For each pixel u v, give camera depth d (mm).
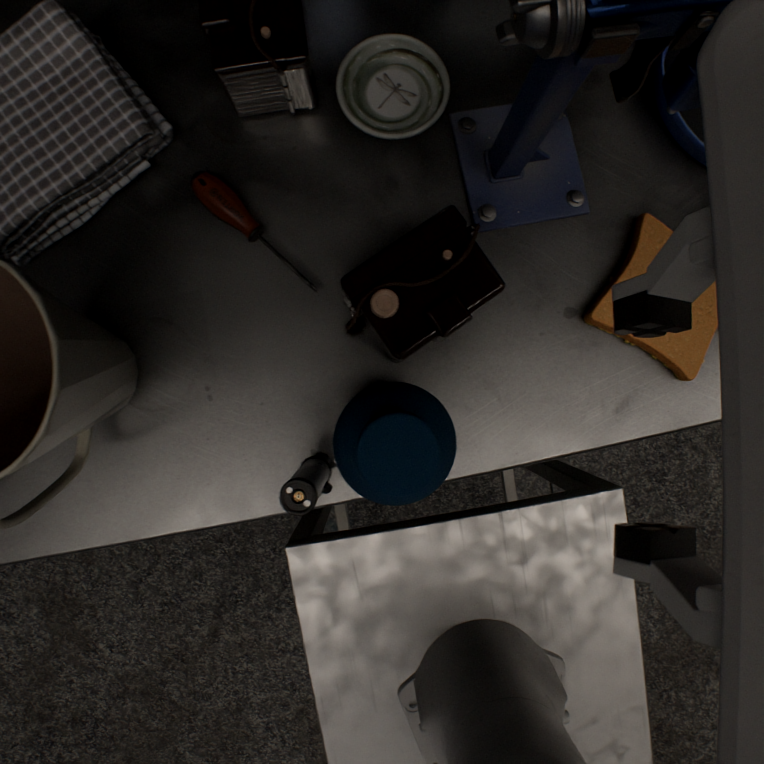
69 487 503
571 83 334
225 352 505
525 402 510
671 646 1429
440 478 323
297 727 1412
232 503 506
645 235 494
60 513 503
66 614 1397
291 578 631
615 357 511
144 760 1405
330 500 508
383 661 634
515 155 448
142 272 502
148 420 504
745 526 118
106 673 1401
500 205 502
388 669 634
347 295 425
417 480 285
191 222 503
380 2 504
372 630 633
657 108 510
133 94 457
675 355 495
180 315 503
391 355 435
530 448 511
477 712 488
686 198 511
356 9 504
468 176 501
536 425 510
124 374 457
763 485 115
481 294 426
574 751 432
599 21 265
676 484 1425
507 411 510
